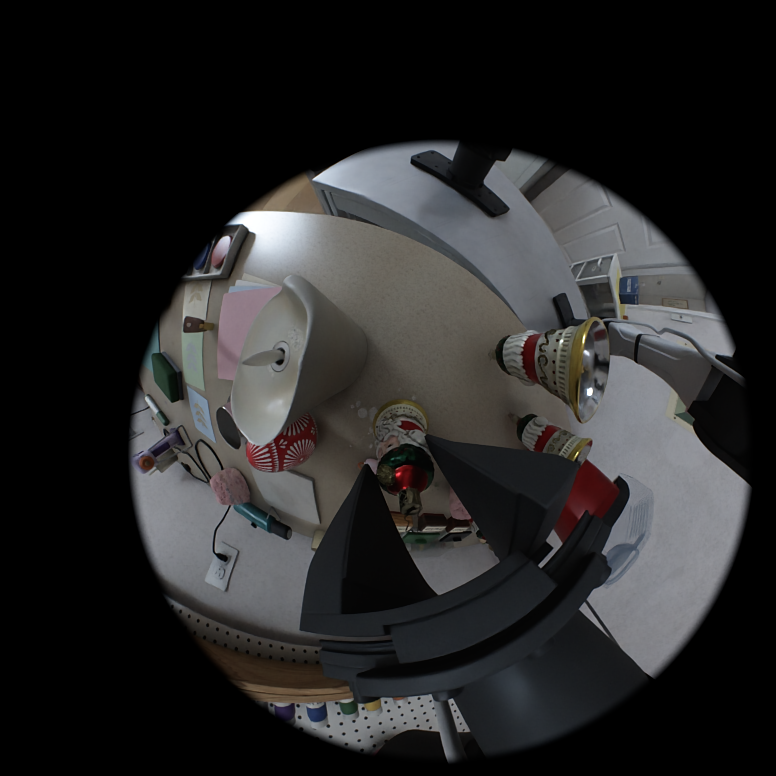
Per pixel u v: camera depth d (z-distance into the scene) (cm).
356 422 12.7
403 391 12.5
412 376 11.9
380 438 9.7
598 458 31.0
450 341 10.7
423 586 5.1
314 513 17.0
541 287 9.1
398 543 6.1
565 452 8.5
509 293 10.9
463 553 51.9
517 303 12.2
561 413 21.4
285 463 6.1
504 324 10.2
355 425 12.8
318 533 20.4
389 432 9.3
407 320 8.4
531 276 7.7
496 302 8.3
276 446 5.1
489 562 52.4
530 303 12.0
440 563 42.7
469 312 8.9
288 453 6.2
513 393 15.9
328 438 12.4
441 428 16.2
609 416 27.6
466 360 12.2
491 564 51.6
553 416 21.0
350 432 13.0
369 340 8.6
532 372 6.6
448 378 13.0
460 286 6.8
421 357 11.0
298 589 9.5
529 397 17.0
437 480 21.1
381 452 9.1
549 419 21.1
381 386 11.6
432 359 11.4
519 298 11.5
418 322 8.8
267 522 10.5
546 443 10.6
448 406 14.8
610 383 25.6
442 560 44.3
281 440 5.5
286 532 13.0
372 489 6.7
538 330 15.8
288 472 11.4
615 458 24.0
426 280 6.0
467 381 13.6
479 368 13.0
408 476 7.3
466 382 13.7
